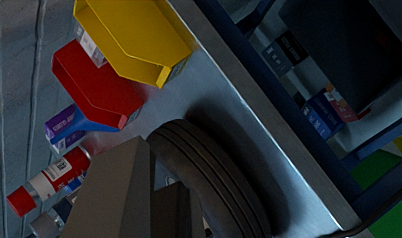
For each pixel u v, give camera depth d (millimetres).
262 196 1546
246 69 1413
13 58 1842
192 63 1445
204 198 1513
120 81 1785
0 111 2138
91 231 119
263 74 1415
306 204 1404
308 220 1437
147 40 1410
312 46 2406
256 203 1531
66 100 2325
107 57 1501
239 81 1370
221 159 1524
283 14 2414
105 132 2187
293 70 2997
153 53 1408
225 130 1503
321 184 1358
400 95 2544
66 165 2485
